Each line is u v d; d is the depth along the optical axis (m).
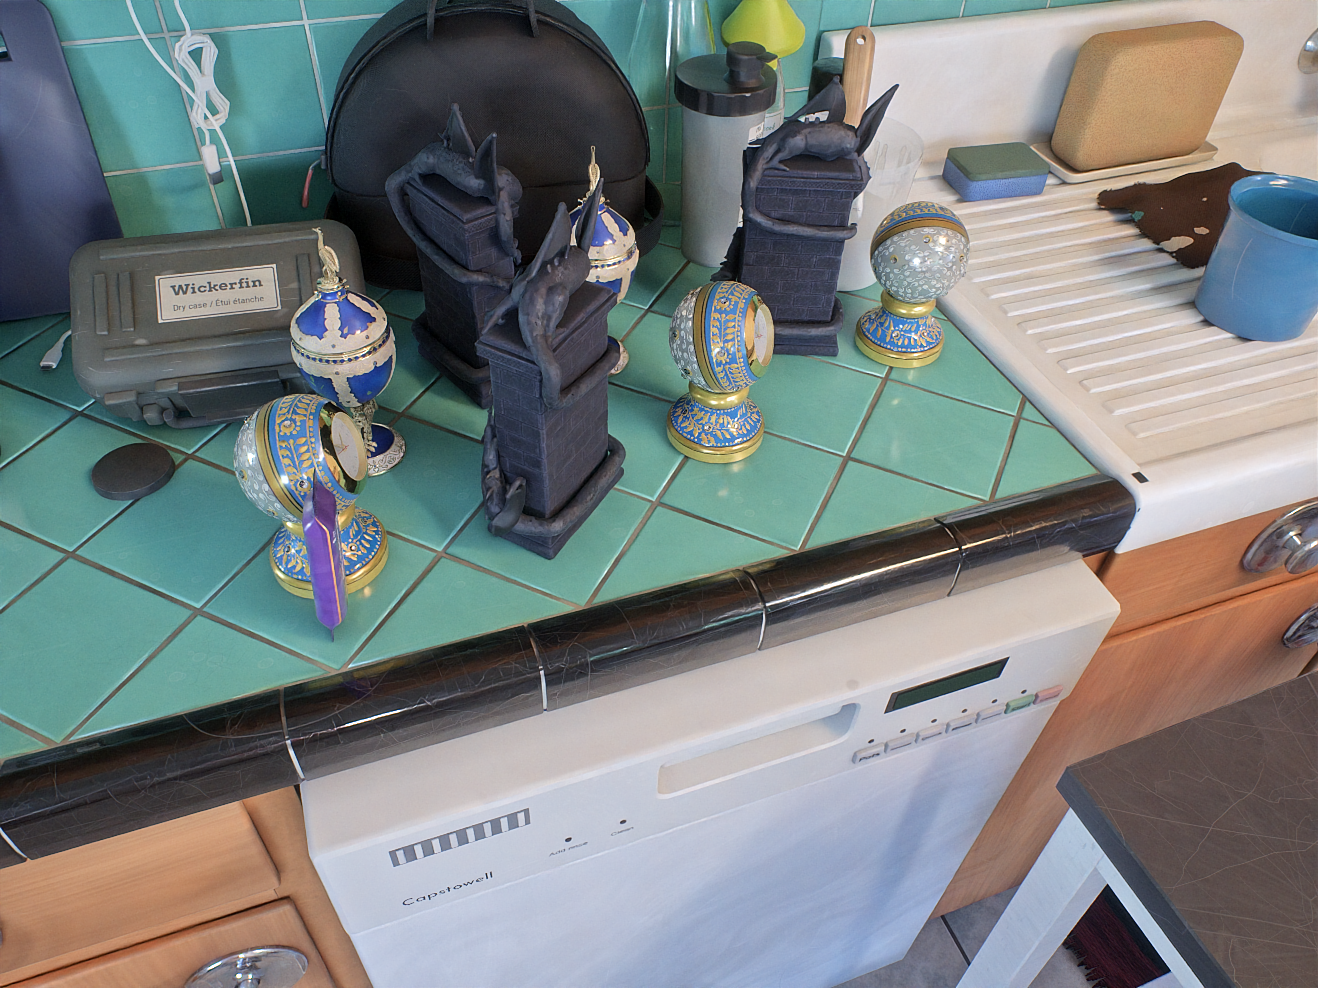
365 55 0.782
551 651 0.626
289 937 0.766
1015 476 0.765
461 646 0.631
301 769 0.600
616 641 0.636
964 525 0.717
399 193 0.740
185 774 0.567
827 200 0.775
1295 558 0.881
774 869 0.891
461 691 0.609
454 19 0.767
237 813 0.639
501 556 0.690
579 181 0.854
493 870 0.688
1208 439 0.804
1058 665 0.785
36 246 0.844
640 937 0.892
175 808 0.583
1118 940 1.420
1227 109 1.251
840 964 1.195
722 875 0.857
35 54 0.785
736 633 0.666
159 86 0.847
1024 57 1.095
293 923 0.754
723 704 0.680
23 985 0.692
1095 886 0.647
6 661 0.615
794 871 0.913
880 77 1.049
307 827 0.609
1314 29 1.215
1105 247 1.018
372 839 0.606
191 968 0.746
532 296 0.581
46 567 0.670
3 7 0.765
